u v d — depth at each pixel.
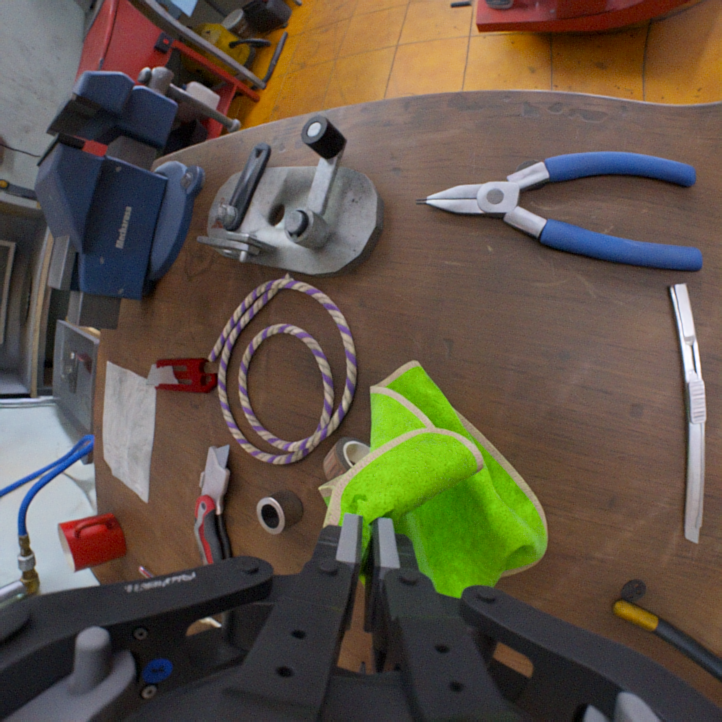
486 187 0.188
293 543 0.265
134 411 0.391
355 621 0.235
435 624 0.052
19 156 1.041
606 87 0.835
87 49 1.004
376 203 0.221
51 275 0.291
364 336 0.236
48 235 0.941
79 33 1.083
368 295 0.236
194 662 0.054
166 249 0.342
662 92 0.743
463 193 0.196
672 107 0.137
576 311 0.173
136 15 0.902
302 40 1.497
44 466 0.688
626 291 0.160
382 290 0.231
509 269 0.191
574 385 0.173
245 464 0.292
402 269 0.224
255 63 1.673
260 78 1.632
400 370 0.215
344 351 0.244
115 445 0.426
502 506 0.164
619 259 0.155
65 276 0.271
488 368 0.196
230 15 1.585
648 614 0.134
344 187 0.233
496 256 0.195
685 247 0.136
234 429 0.290
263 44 1.516
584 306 0.171
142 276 0.341
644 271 0.155
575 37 0.861
